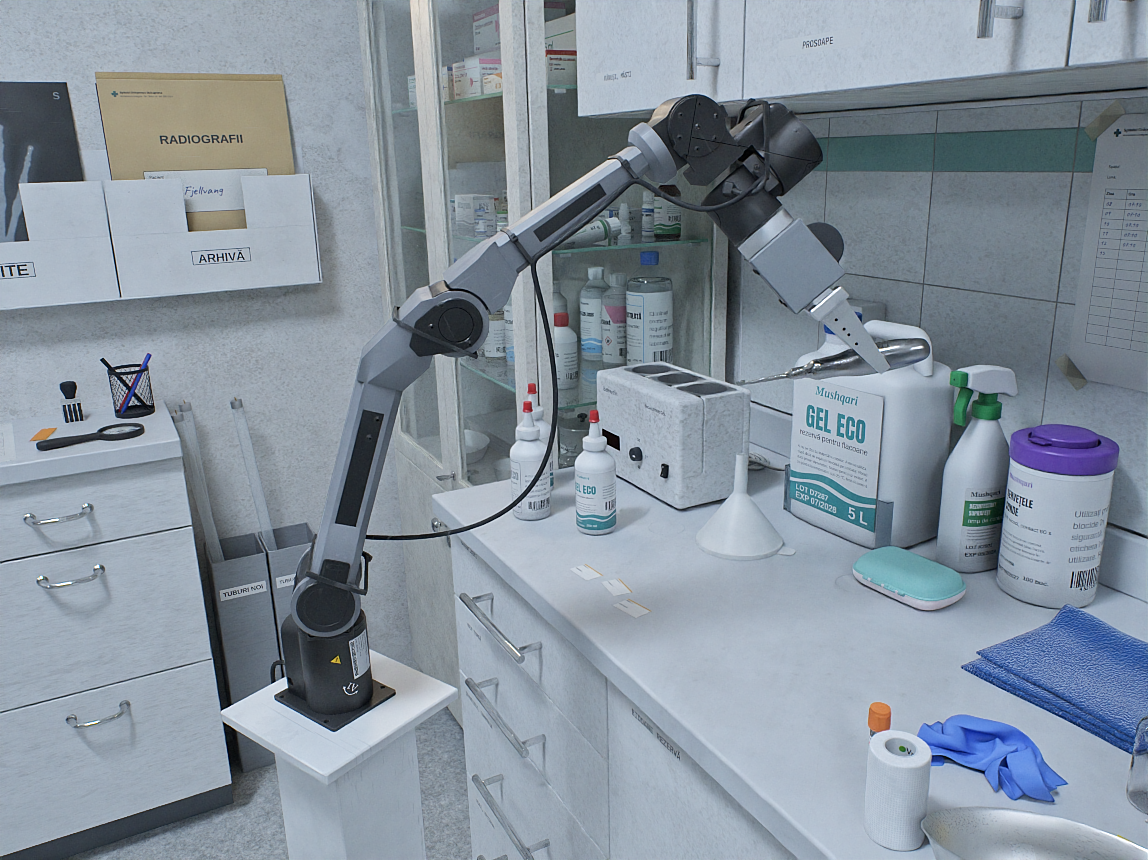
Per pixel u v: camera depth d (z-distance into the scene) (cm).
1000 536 110.8
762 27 99.7
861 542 118.9
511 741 121.0
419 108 171.1
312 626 82.8
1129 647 90.6
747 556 116.3
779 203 82.6
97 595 176.4
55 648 175.1
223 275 197.3
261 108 198.6
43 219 179.2
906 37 83.2
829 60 91.9
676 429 128.6
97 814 186.5
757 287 157.2
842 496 120.3
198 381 207.1
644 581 111.6
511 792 137.7
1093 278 104.0
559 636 112.3
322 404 222.0
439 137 165.5
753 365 161.4
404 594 244.9
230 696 212.0
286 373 216.1
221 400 210.5
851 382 115.7
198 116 193.0
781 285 80.6
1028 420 114.5
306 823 89.9
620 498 138.7
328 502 82.2
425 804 205.7
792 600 105.9
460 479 184.4
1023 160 109.6
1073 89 97.4
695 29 104.1
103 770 185.0
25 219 177.8
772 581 110.7
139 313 198.1
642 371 150.0
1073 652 91.5
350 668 86.1
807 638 97.6
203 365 206.8
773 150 81.2
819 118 138.3
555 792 122.0
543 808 126.6
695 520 129.6
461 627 147.1
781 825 72.5
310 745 83.0
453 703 212.2
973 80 80.1
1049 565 100.9
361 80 208.4
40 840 182.3
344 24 203.8
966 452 108.5
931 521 119.3
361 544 83.0
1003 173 112.3
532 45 133.6
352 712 87.1
